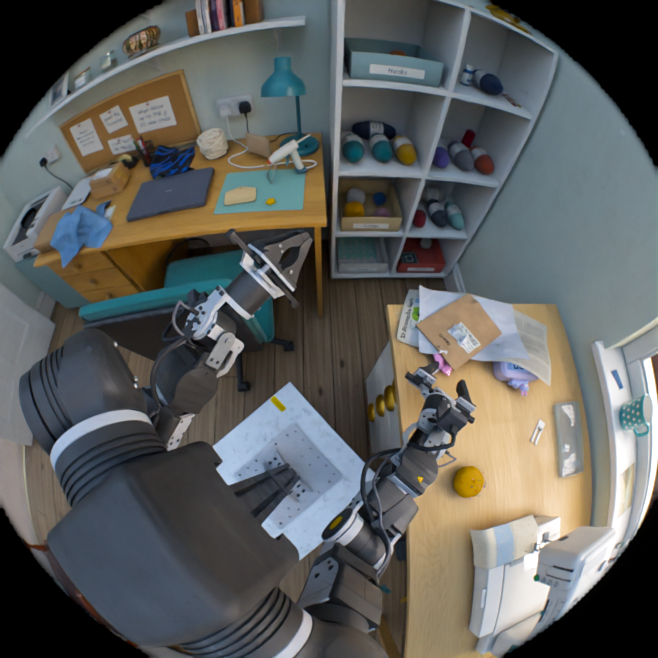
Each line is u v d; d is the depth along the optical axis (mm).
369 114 972
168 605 84
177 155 994
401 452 405
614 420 475
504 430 589
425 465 381
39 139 688
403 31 616
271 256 377
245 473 784
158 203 861
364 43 660
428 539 498
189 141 1031
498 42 554
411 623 410
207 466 211
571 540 299
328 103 951
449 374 632
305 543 710
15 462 1075
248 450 821
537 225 804
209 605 87
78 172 1015
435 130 761
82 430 143
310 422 858
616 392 503
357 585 210
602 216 506
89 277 1015
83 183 982
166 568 93
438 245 1556
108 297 1148
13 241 883
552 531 414
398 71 587
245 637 99
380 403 933
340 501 763
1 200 820
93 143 886
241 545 150
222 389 1367
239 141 1040
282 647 102
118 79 646
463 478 517
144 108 821
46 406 143
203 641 89
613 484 417
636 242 399
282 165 955
